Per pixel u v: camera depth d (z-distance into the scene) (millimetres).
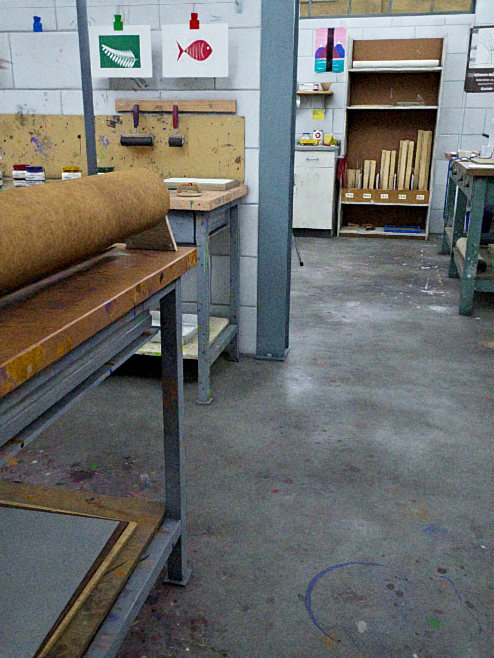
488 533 1897
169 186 2814
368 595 1644
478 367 3177
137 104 3011
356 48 6563
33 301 1020
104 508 1631
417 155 6682
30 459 2284
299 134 6953
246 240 3121
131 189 1182
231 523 1929
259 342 3262
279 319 3201
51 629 1224
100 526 1525
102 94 3073
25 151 3241
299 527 1913
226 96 2945
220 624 1545
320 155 6397
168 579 1681
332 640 1502
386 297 4435
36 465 2245
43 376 909
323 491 2099
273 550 1810
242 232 3114
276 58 2849
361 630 1532
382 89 6619
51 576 1360
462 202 4820
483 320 3934
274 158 2977
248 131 2968
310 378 3022
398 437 2464
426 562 1769
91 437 2444
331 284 4779
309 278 4957
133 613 1339
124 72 2950
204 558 1775
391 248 6162
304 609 1594
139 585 1390
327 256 5776
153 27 2930
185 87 2975
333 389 2900
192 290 3262
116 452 2335
